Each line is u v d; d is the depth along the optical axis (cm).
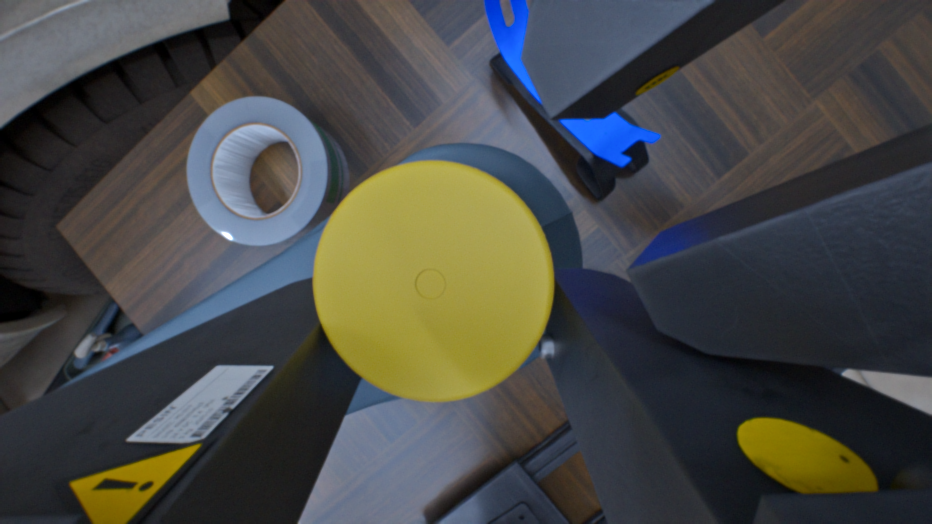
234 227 31.9
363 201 6.7
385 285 6.8
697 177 34.0
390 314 6.8
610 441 5.5
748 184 33.8
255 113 31.2
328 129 35.8
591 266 35.0
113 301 119.1
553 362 9.2
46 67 35.7
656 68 5.6
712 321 5.1
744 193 33.8
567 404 8.0
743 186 33.8
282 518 5.3
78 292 73.2
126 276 37.9
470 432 36.5
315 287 6.9
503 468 36.5
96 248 37.9
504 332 6.7
